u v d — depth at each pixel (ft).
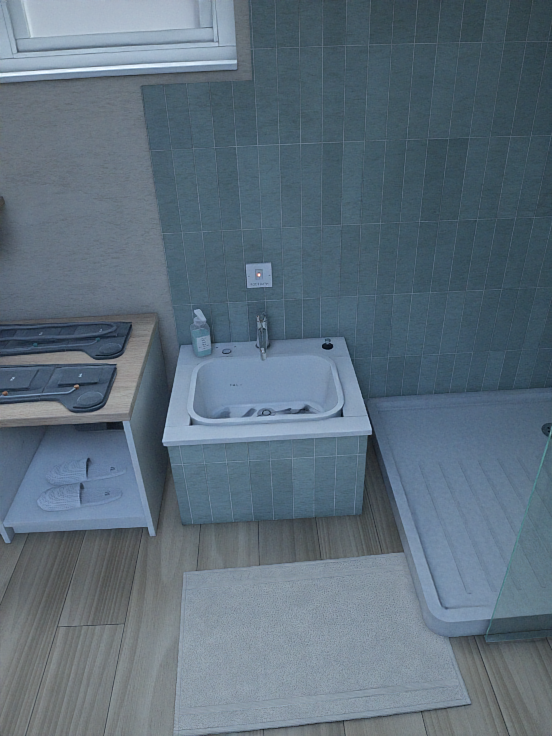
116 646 4.687
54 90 5.112
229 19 5.231
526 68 5.167
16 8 5.130
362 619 4.805
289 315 6.493
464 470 6.165
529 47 5.070
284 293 6.337
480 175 5.706
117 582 5.233
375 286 6.341
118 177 5.576
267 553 5.469
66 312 6.363
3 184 5.552
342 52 5.036
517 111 5.377
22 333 5.939
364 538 5.583
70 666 4.544
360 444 5.319
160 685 4.395
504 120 5.418
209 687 4.346
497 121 5.421
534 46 5.066
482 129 5.457
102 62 5.376
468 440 6.596
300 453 5.345
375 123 5.387
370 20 4.904
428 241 6.075
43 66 5.365
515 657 4.479
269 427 5.265
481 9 4.887
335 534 5.640
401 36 4.983
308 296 6.371
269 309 6.438
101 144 5.396
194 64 5.025
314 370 6.313
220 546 5.560
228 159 5.509
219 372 6.294
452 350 6.861
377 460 6.543
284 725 4.090
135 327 6.074
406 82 5.197
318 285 6.302
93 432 6.702
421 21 4.923
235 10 4.837
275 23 4.885
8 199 5.636
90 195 5.659
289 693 4.289
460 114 5.372
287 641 4.658
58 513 5.611
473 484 5.986
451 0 4.841
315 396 6.445
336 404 5.640
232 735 4.063
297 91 5.200
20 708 4.257
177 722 4.125
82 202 5.693
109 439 6.582
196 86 5.135
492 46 5.055
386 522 5.747
